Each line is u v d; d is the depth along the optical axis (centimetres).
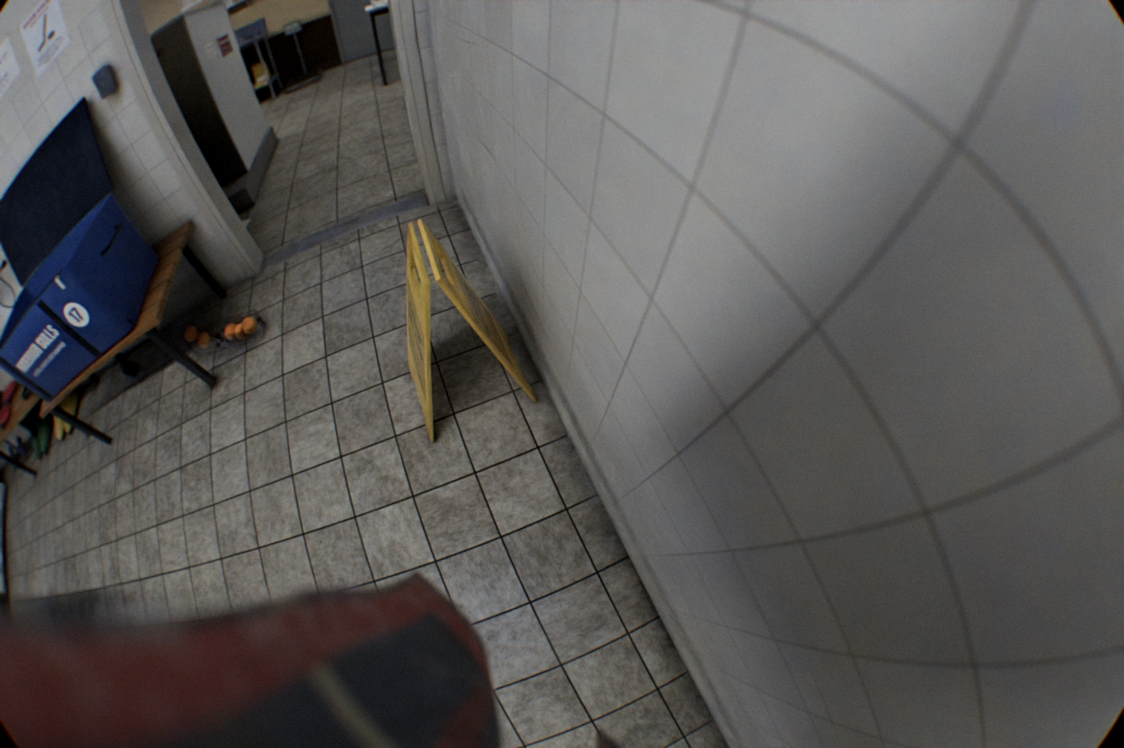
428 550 91.4
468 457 105.3
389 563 88.4
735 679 48.8
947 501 13.0
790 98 15.4
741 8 14.1
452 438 107.8
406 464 103.0
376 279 137.3
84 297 47.5
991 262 8.5
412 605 18.2
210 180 96.4
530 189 63.9
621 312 48.8
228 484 92.6
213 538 82.5
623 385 57.2
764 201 21.2
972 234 9.0
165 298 78.3
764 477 31.1
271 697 5.1
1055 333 5.7
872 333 16.8
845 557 22.2
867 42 9.1
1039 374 6.9
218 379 111.5
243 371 114.1
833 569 23.8
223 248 118.0
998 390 9.4
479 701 14.9
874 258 15.1
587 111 36.1
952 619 11.4
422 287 64.6
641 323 44.7
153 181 73.8
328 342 122.1
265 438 102.4
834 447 22.0
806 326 21.8
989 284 8.9
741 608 41.5
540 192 59.8
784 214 20.1
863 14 8.2
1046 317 6.1
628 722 68.9
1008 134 5.1
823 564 25.0
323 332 124.1
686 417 42.1
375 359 119.6
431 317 128.9
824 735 24.5
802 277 20.7
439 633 17.7
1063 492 5.2
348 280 136.9
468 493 100.1
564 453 107.4
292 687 6.1
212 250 114.8
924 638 13.5
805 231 19.1
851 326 18.2
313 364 117.4
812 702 27.4
